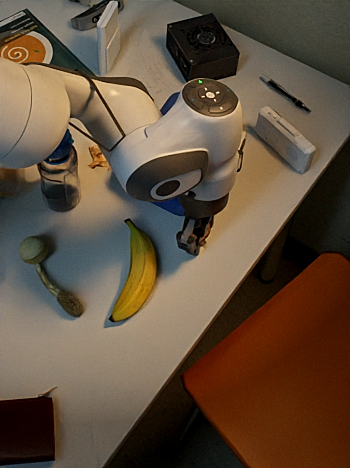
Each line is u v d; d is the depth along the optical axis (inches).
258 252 42.28
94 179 46.60
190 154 32.56
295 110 50.02
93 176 46.77
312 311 50.53
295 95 51.03
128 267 41.97
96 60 54.53
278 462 43.77
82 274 41.78
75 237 43.57
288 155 46.18
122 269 41.89
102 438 35.37
